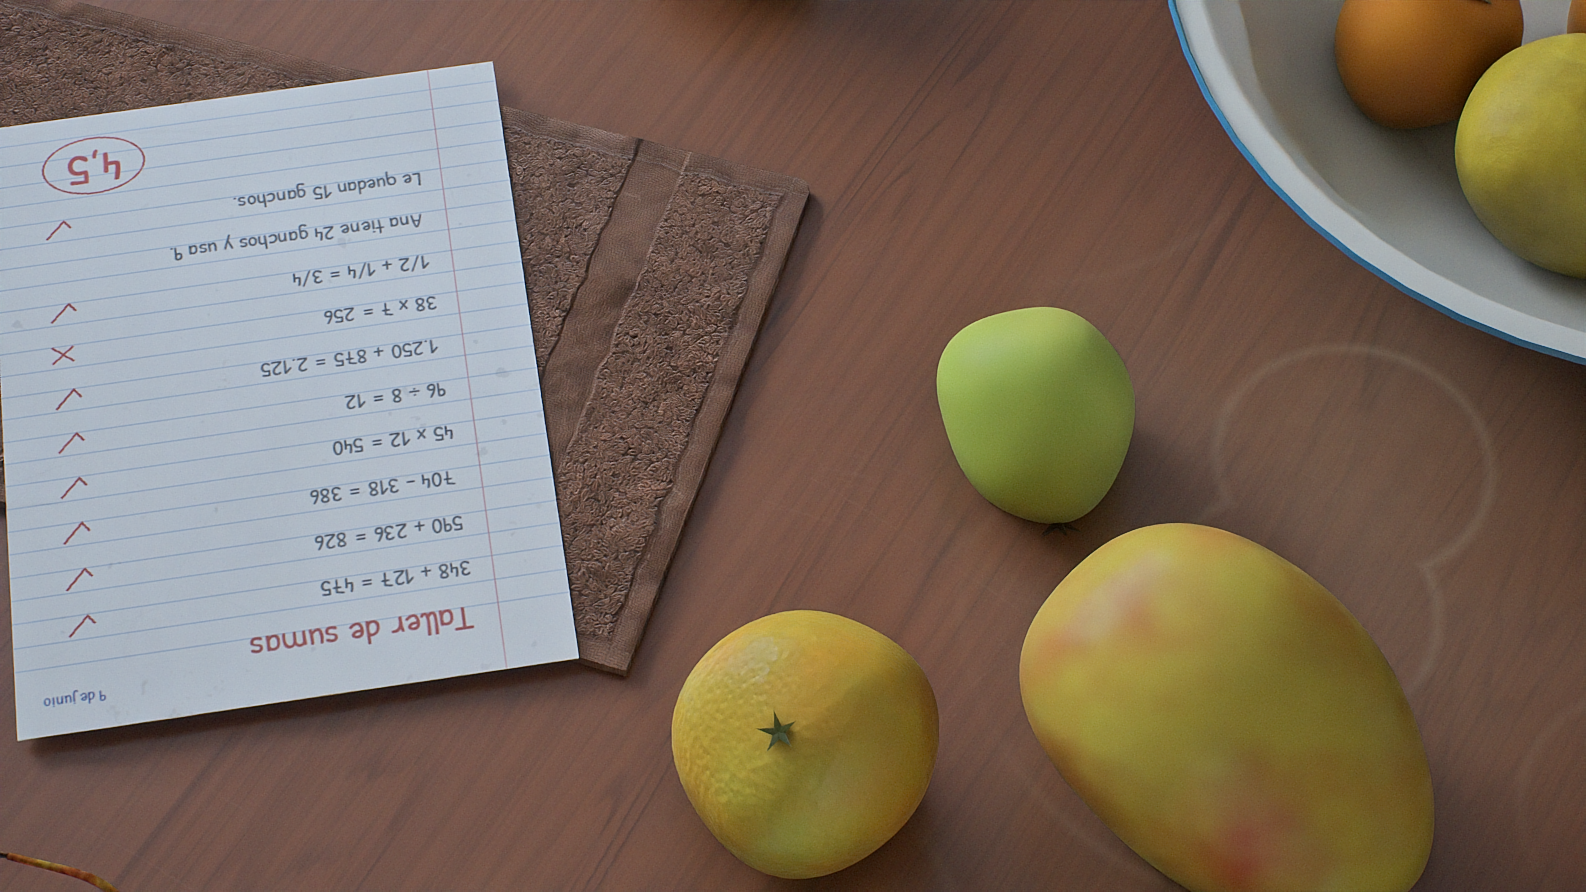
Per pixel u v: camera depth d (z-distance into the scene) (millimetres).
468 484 1048
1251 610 937
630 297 1085
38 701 1011
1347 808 935
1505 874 982
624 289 1087
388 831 994
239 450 1056
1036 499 1020
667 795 999
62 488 1050
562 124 1121
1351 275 1090
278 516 1043
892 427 1063
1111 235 1100
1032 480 1017
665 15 1149
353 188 1107
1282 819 934
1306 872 939
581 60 1140
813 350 1078
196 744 1010
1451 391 1067
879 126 1124
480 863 988
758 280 1088
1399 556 1037
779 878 984
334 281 1088
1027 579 1034
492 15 1150
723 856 988
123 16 1147
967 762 1003
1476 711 1009
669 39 1144
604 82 1135
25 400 1066
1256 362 1074
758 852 953
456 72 1131
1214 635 935
